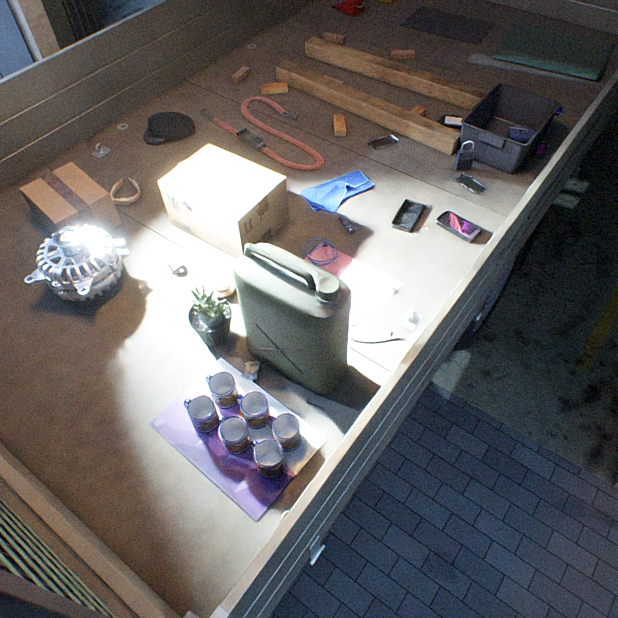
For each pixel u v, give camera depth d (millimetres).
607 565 2233
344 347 1572
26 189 2083
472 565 2242
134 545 1414
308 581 2214
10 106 2194
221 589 1346
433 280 1970
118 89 2577
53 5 2985
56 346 1815
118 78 2549
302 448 1572
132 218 2211
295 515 1066
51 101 2328
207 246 2098
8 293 1964
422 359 1393
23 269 2038
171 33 2677
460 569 2233
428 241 2095
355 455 1252
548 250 3359
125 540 1422
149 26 2555
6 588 431
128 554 1400
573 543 2289
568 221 3518
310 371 1586
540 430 2612
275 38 3153
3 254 2089
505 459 2524
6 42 3188
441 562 2251
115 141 2542
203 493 1497
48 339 1833
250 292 1456
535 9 3281
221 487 1504
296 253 2067
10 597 426
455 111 2650
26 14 2892
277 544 1033
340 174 2361
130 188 2325
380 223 2163
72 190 2075
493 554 2267
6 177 2322
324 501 1205
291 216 2198
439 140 2413
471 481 2462
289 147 2490
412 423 2646
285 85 2770
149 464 1552
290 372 1667
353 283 1967
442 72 2882
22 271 2031
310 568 2244
